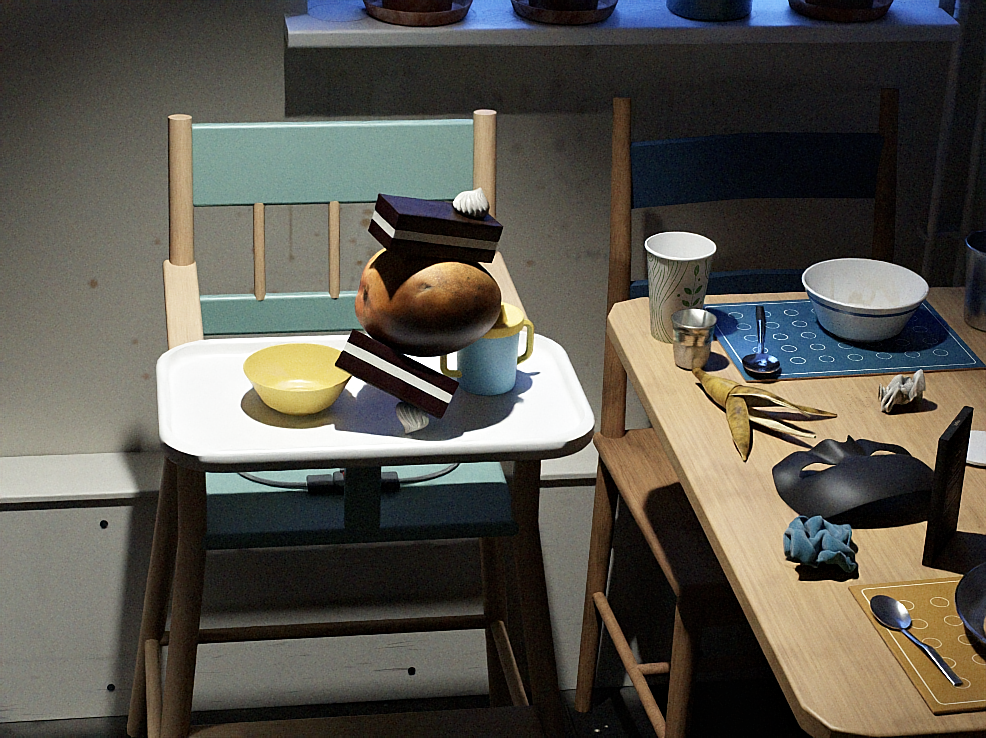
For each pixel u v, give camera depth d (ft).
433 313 7.180
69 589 9.838
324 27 9.077
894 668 6.272
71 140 9.323
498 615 9.846
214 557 9.885
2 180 9.350
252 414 7.438
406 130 8.630
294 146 8.579
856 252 10.145
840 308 8.095
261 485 8.315
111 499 9.678
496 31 9.158
